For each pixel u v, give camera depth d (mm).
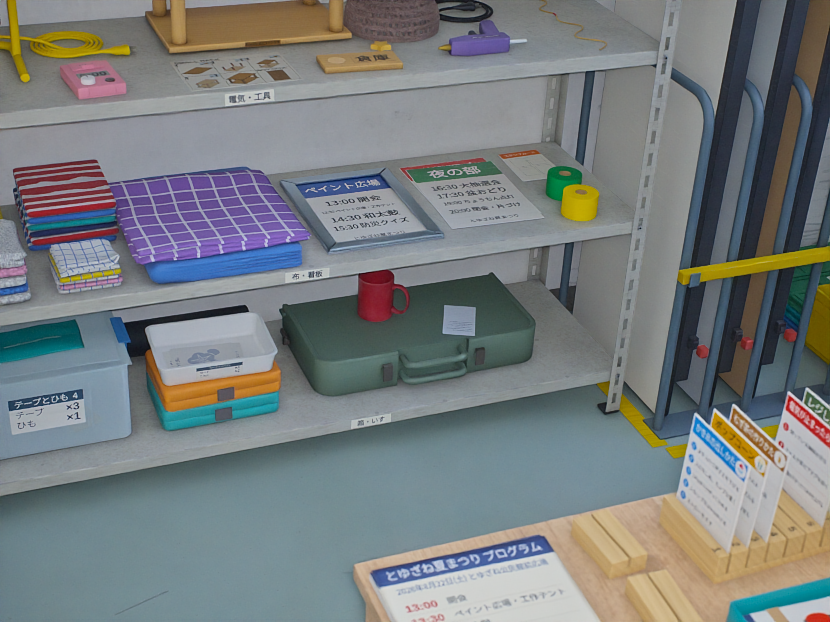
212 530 2693
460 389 2957
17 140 2739
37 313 2447
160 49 2535
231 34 2579
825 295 3315
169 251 2526
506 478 2886
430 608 1440
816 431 1536
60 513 2716
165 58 2495
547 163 3091
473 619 1429
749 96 2731
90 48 2506
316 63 2512
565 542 1563
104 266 2494
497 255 3339
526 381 2997
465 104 3089
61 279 2465
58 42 2540
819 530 1544
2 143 2731
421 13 2632
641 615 1459
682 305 2894
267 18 2670
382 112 3019
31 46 2498
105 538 2657
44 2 2623
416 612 1433
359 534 2704
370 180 2960
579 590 1476
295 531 2703
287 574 2592
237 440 2758
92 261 2494
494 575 1489
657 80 2696
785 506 1577
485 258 3329
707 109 2675
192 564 2604
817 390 3234
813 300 3036
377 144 3055
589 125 3247
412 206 2843
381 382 2937
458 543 1552
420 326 3017
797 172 2826
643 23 2919
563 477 2899
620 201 2942
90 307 2481
